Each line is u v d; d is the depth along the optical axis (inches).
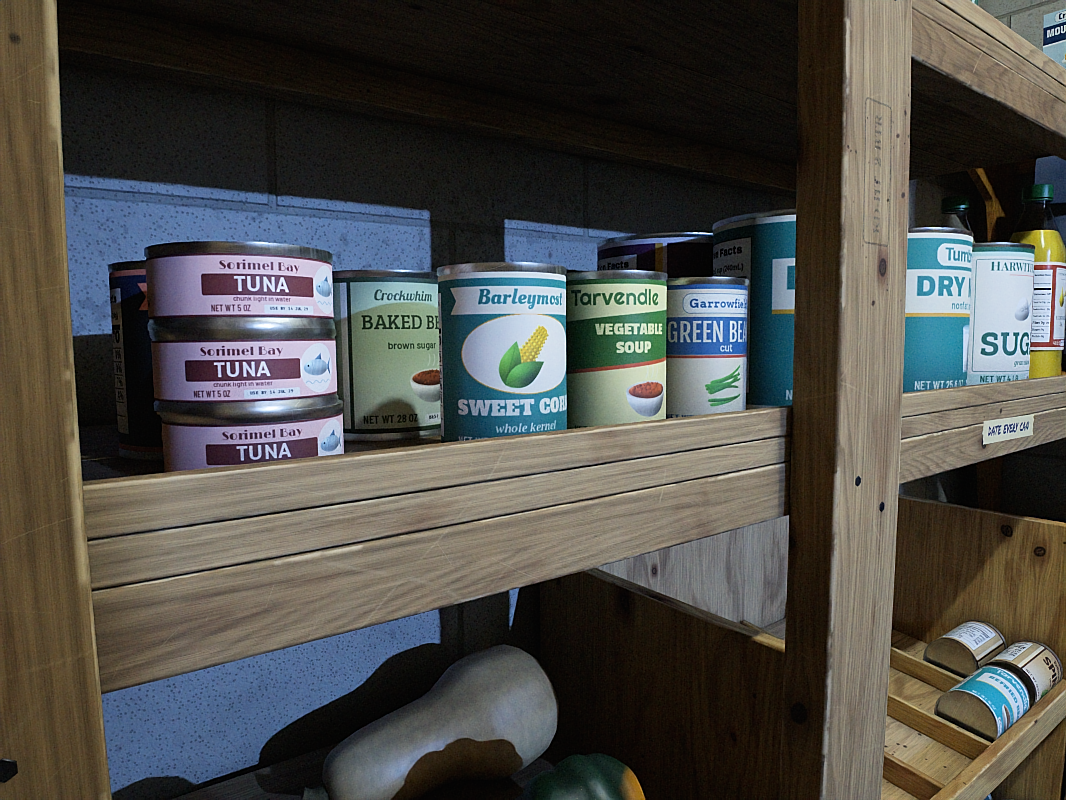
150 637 10.08
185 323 11.95
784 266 23.03
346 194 28.58
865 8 17.54
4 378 7.66
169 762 25.94
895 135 18.79
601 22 23.19
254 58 23.95
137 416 16.10
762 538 45.22
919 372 27.15
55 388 7.96
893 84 18.58
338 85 25.78
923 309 26.92
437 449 12.75
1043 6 58.51
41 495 7.95
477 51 25.50
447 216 31.42
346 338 18.86
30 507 7.89
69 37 20.69
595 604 31.35
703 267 28.17
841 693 19.12
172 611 10.24
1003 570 40.63
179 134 24.74
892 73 18.51
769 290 23.36
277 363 12.41
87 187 23.18
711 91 29.87
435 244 31.17
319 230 28.03
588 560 15.12
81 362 23.45
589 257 36.52
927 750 33.75
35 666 8.01
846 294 17.80
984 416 27.30
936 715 34.99
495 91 29.73
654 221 39.16
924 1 22.39
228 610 10.72
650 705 28.84
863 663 19.74
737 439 17.90
